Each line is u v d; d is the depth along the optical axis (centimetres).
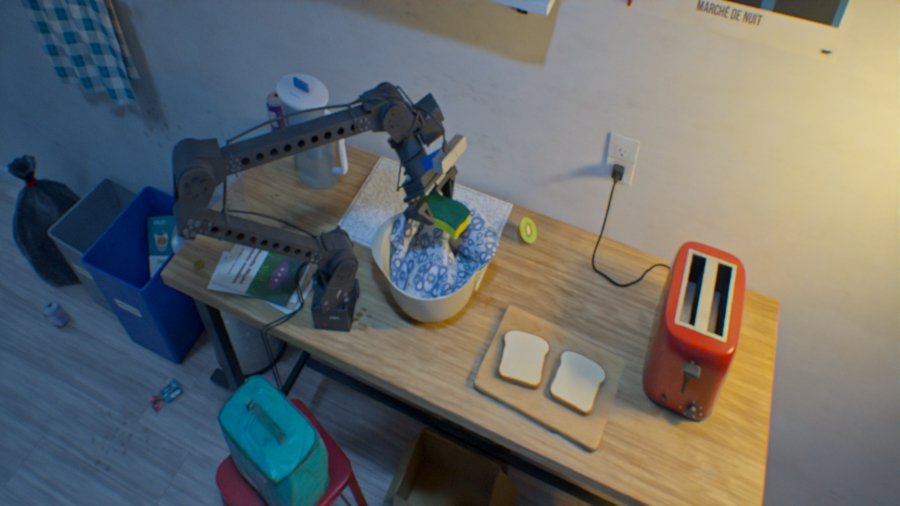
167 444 238.6
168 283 165.9
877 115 124.2
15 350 262.9
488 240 149.5
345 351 150.4
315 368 237.9
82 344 264.3
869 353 157.4
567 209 172.4
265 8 177.1
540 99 155.6
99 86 223.7
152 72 216.5
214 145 116.9
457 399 142.9
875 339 154.2
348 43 171.6
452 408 141.6
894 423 166.8
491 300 158.5
